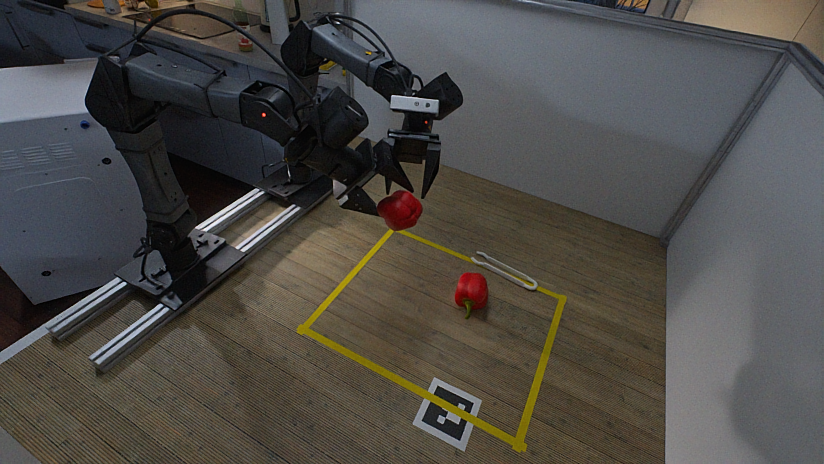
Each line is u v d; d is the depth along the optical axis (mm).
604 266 1037
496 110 1165
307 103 558
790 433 437
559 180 1195
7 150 1362
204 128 2262
